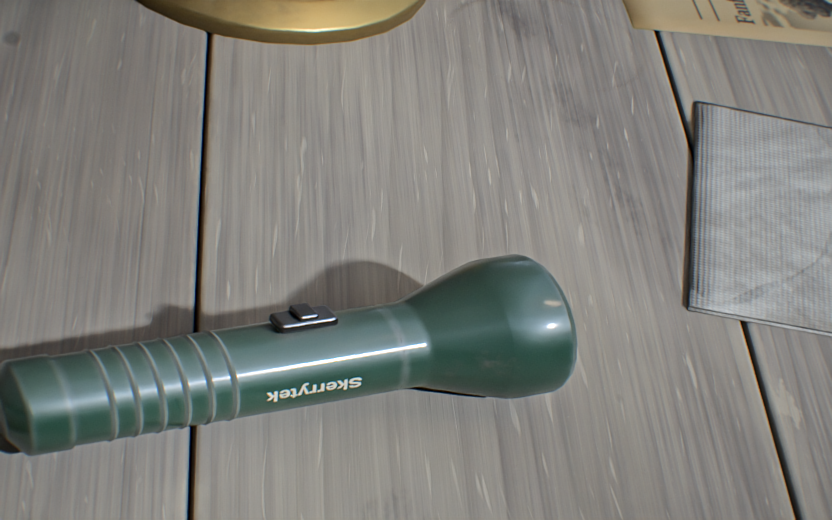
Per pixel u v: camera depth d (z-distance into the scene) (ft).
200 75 2.387
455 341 1.897
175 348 1.825
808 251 2.318
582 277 2.208
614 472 1.963
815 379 2.141
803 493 1.989
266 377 1.835
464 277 1.938
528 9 2.660
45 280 2.032
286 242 2.158
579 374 2.073
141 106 2.311
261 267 2.116
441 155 2.345
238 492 1.844
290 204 2.214
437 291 1.930
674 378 2.097
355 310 1.912
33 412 1.749
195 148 2.265
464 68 2.509
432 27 2.575
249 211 2.189
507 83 2.500
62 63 2.352
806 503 1.978
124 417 1.789
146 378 1.794
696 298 2.204
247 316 2.048
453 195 2.285
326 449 1.913
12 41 2.370
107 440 1.822
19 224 2.096
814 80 2.655
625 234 2.288
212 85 2.375
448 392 2.012
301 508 1.843
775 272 2.272
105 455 1.849
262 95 2.376
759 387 2.127
